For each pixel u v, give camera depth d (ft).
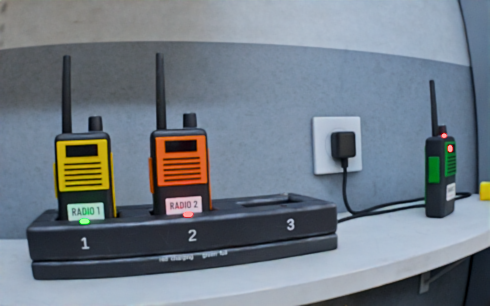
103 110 1.637
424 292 2.196
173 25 1.725
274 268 1.148
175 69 1.729
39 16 1.538
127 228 1.088
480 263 2.186
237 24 1.816
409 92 2.125
